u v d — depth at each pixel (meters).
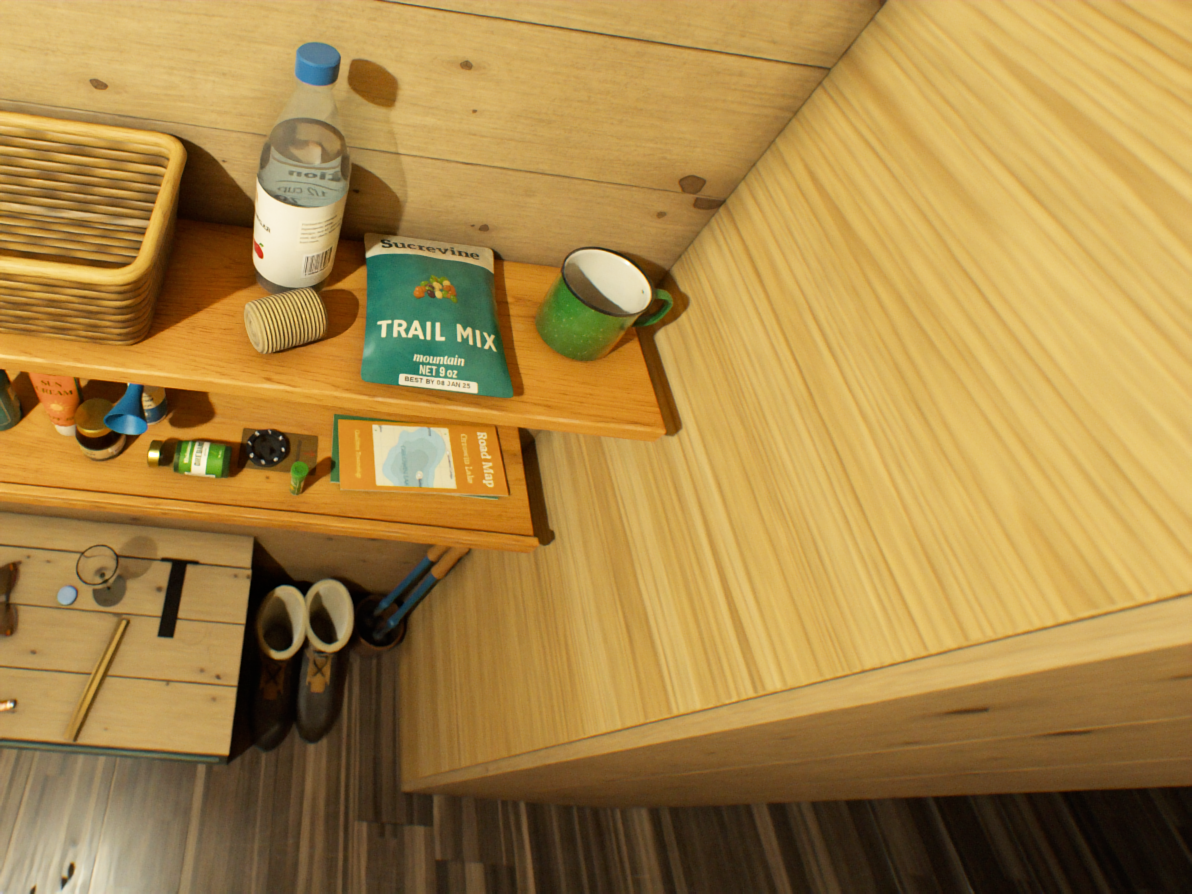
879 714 0.458
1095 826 1.703
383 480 0.871
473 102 0.562
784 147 0.563
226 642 1.295
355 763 1.585
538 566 0.951
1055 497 0.341
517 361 0.625
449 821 1.537
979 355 0.386
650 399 0.617
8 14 0.523
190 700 1.226
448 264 0.649
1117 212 0.329
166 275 0.637
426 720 1.417
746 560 0.550
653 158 0.597
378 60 0.537
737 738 0.584
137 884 1.402
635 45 0.515
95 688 1.204
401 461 0.891
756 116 0.558
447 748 1.257
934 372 0.412
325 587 1.556
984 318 0.386
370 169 0.625
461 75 0.543
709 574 0.592
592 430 0.600
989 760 0.601
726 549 0.575
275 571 1.619
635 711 0.678
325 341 0.611
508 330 0.648
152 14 0.516
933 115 0.433
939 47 0.434
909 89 0.452
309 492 0.856
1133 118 0.328
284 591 1.525
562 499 0.901
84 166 0.614
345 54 0.534
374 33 0.519
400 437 0.914
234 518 0.823
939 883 1.583
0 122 0.583
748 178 0.604
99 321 0.539
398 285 0.620
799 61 0.517
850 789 0.889
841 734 0.534
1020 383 0.363
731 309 0.606
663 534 0.667
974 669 0.369
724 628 0.566
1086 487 0.329
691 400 0.648
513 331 0.648
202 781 1.526
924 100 0.440
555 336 0.625
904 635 0.411
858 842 1.614
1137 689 0.358
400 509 0.857
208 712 1.218
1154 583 0.300
